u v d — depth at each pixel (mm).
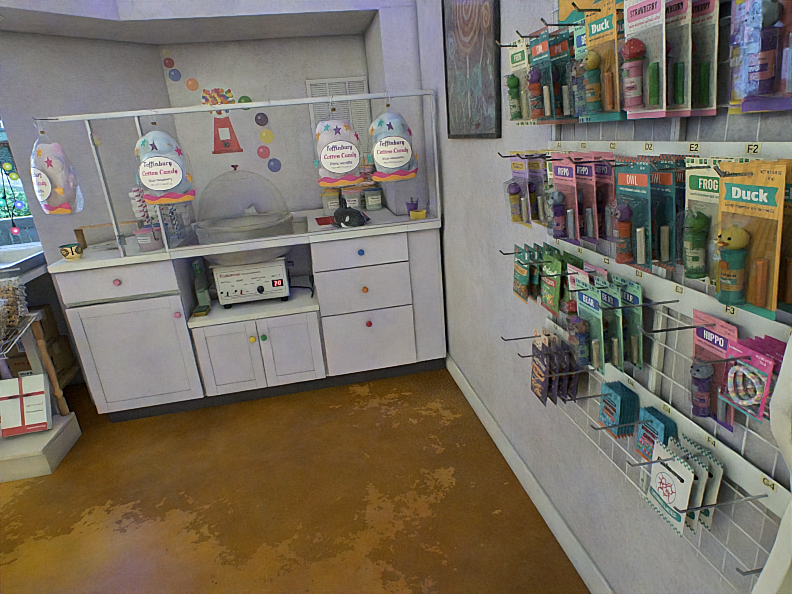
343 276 2649
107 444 2524
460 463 2155
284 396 2848
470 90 1949
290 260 3229
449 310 2803
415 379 2914
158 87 3025
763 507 853
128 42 2853
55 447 2379
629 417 1130
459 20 1963
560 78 1135
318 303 2691
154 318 2525
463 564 1658
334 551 1754
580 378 1424
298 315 2659
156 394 2647
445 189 2542
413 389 2803
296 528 1873
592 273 1182
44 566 1797
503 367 2050
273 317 2638
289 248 2739
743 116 787
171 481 2199
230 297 2695
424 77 2646
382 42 2631
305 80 3205
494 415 2257
